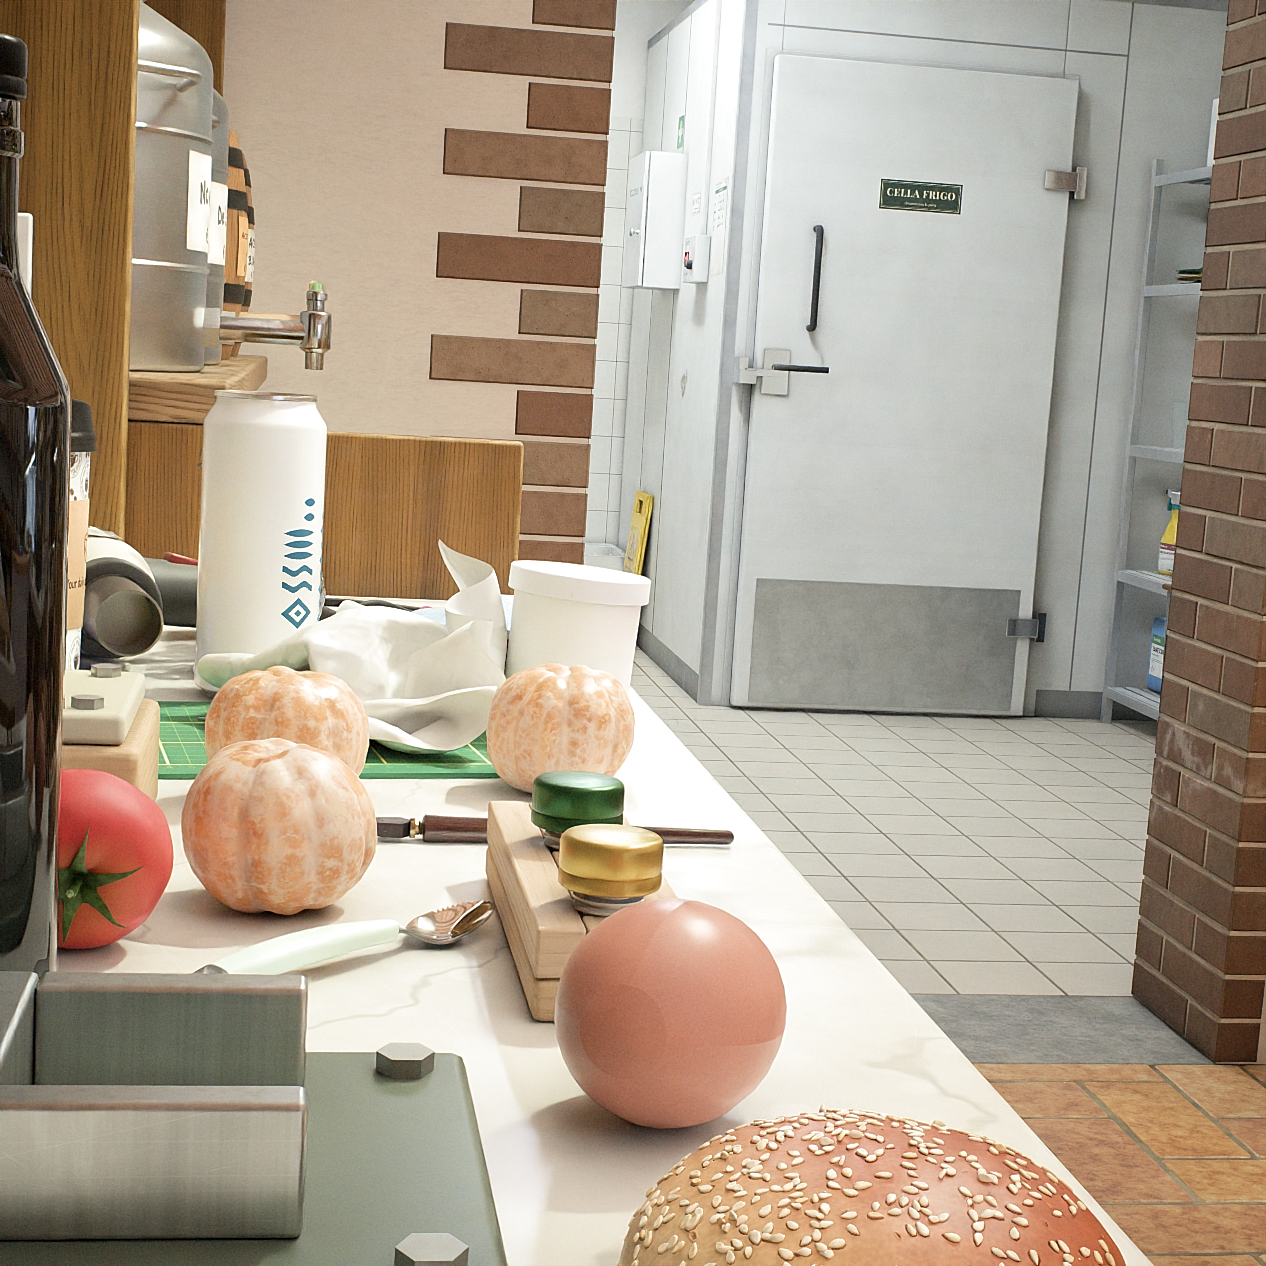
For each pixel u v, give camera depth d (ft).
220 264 6.711
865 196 20.638
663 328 24.456
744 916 2.461
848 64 20.420
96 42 4.862
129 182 4.921
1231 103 11.346
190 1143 1.383
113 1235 1.385
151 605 3.772
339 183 9.722
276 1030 1.638
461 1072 1.755
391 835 2.706
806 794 17.326
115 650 3.707
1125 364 21.556
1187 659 11.628
